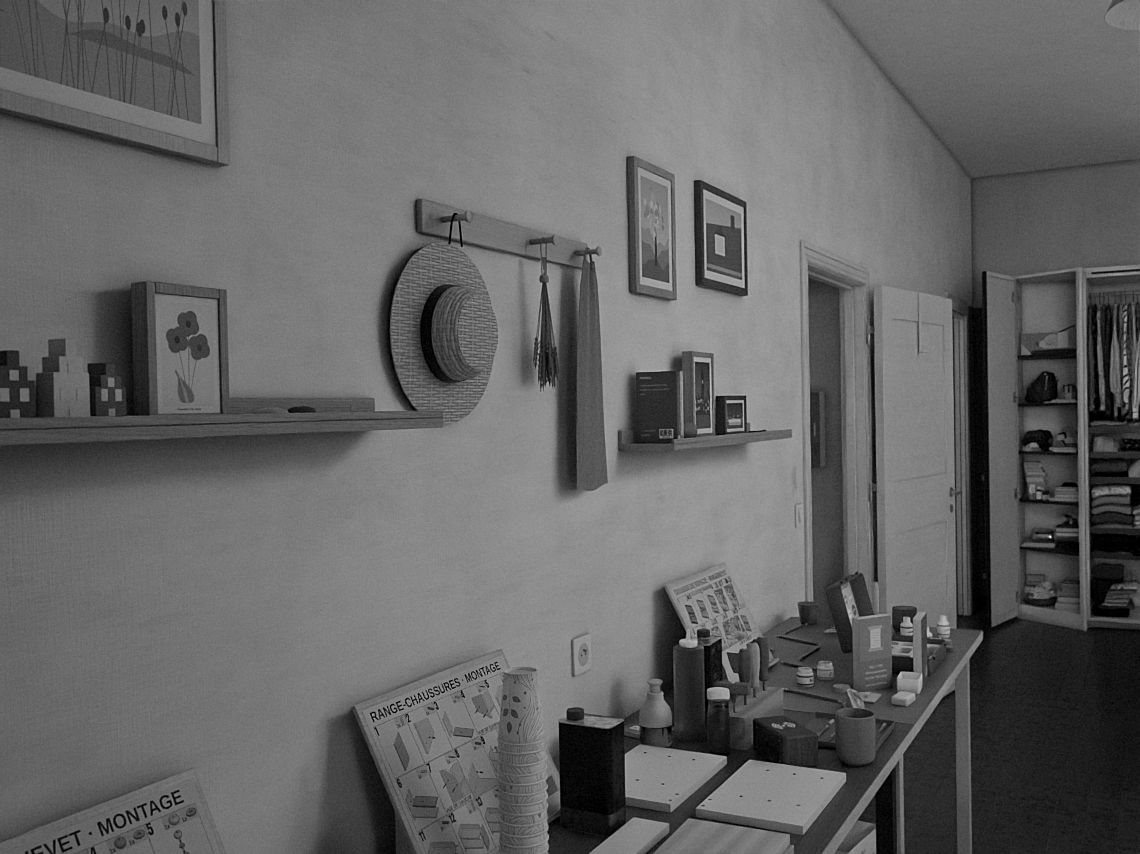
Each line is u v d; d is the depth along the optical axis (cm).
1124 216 749.8
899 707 266.0
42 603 127.5
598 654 254.9
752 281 356.4
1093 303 757.7
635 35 276.9
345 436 175.7
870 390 499.6
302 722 166.2
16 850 119.6
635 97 276.5
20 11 123.9
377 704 175.7
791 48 398.1
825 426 537.5
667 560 291.7
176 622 144.9
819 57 432.0
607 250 261.3
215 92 149.5
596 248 240.2
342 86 175.9
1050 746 470.9
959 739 351.6
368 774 180.0
